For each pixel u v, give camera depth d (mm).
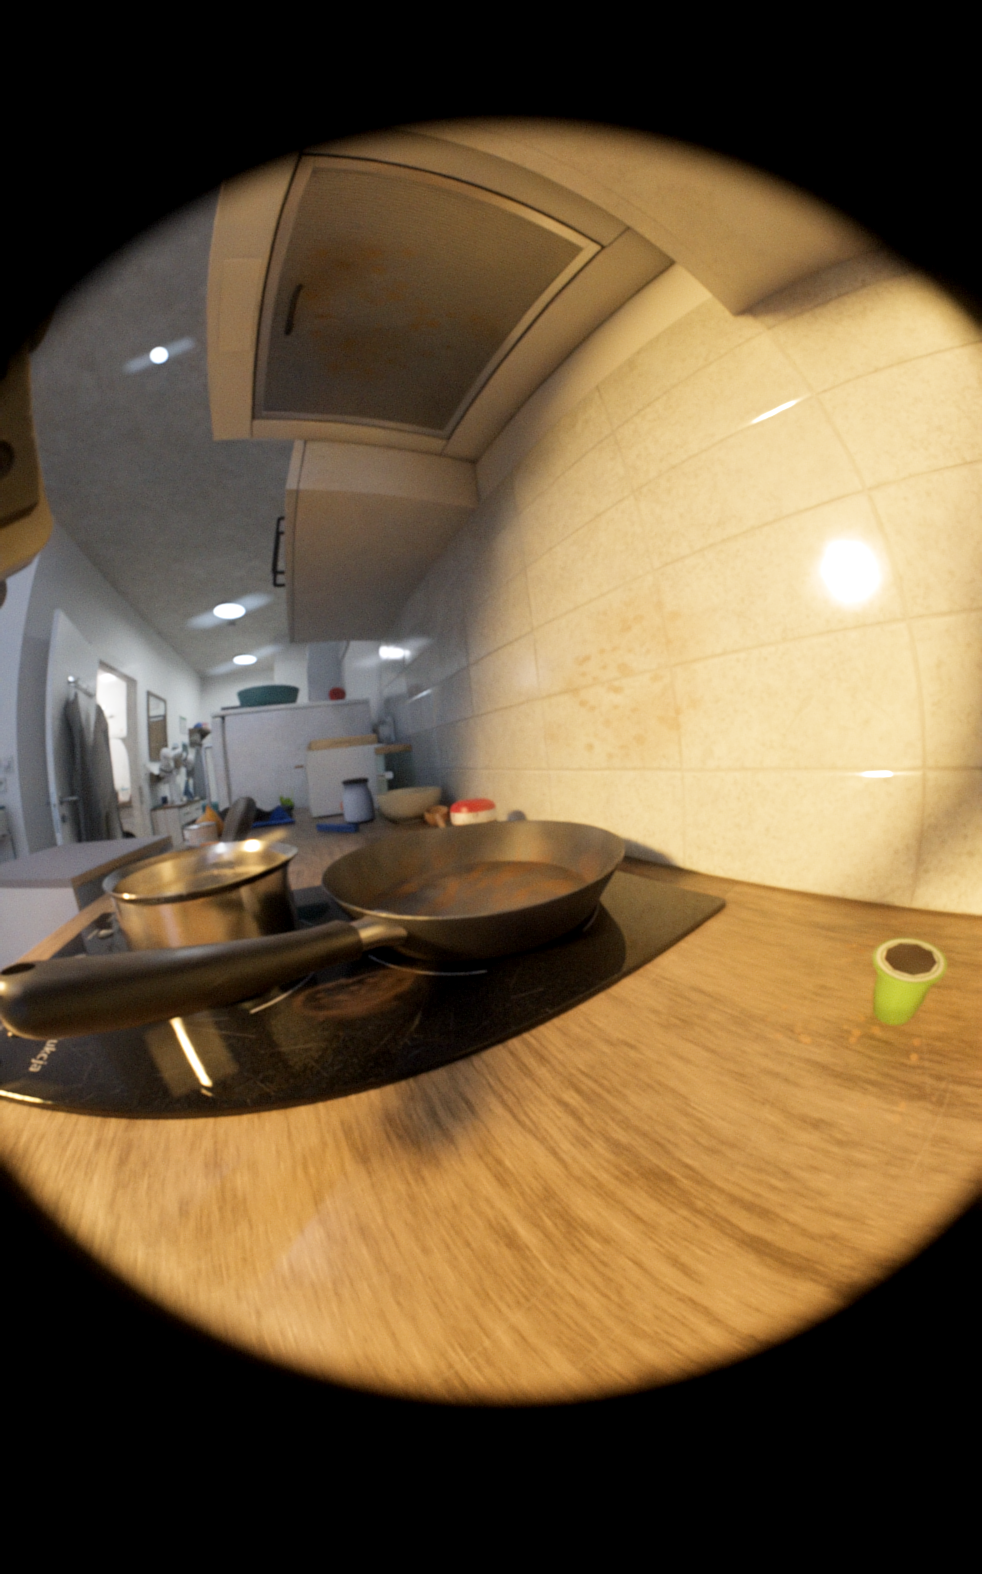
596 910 257
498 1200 60
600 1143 79
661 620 307
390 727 1153
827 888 196
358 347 264
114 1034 90
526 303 228
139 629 2366
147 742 2647
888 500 116
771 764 235
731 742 264
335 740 919
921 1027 63
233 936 156
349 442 445
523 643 499
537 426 405
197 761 4094
